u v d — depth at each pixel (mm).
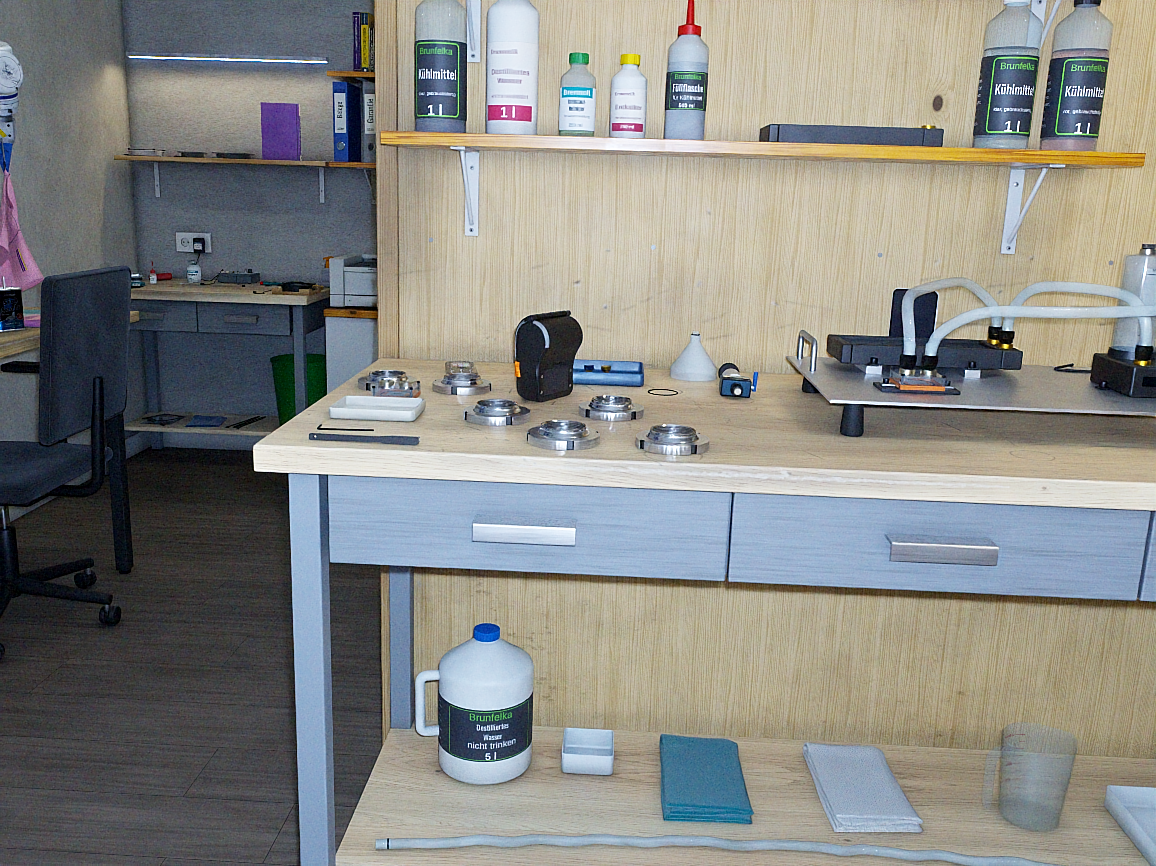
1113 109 1771
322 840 1426
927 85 1778
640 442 1299
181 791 2093
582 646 2043
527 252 1876
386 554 1322
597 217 1856
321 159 4447
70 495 2762
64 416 2569
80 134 4060
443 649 2060
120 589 3105
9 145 2728
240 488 4160
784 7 1761
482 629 1845
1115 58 1753
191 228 4543
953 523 1275
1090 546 1273
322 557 1342
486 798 1794
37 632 2797
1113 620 1976
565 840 1685
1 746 2236
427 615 2045
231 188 4495
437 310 1908
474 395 1602
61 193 3940
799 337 1707
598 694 2065
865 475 1231
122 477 3156
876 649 2013
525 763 1867
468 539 1312
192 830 1969
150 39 4372
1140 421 1566
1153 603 1964
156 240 4562
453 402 1546
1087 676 2004
